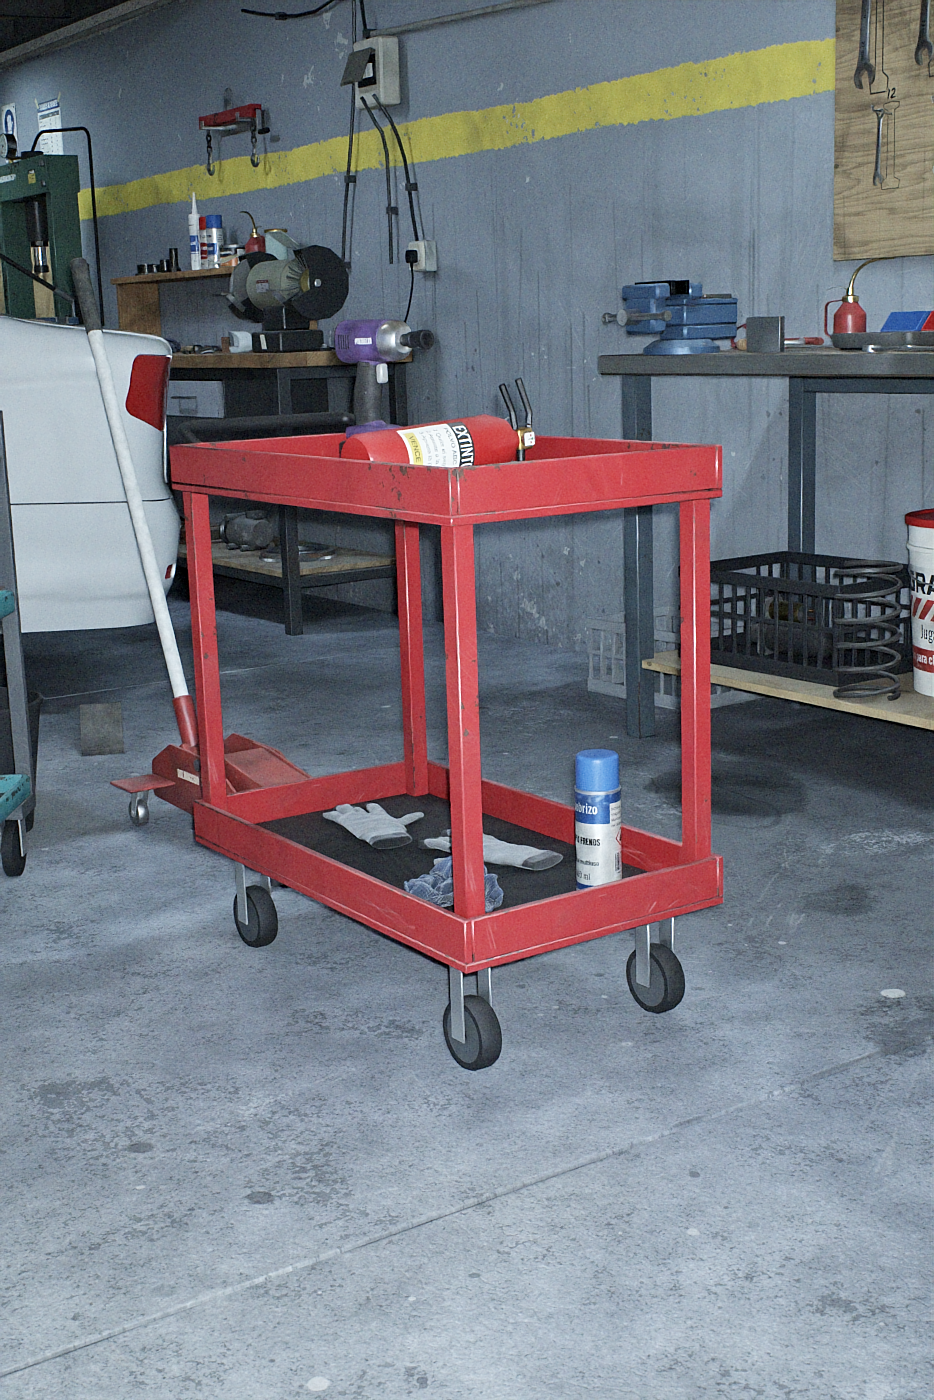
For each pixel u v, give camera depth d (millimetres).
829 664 4044
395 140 5813
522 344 5405
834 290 4332
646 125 4804
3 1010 2649
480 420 2496
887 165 4113
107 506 4418
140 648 5689
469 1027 2356
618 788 2488
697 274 4723
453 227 5614
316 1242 1945
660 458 2307
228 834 2782
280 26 6310
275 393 5682
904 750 4041
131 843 3501
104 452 4380
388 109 5821
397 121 5788
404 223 5840
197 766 3480
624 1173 2079
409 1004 2621
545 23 5094
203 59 6818
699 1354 1711
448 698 2221
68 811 3754
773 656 4161
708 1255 1891
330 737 4357
